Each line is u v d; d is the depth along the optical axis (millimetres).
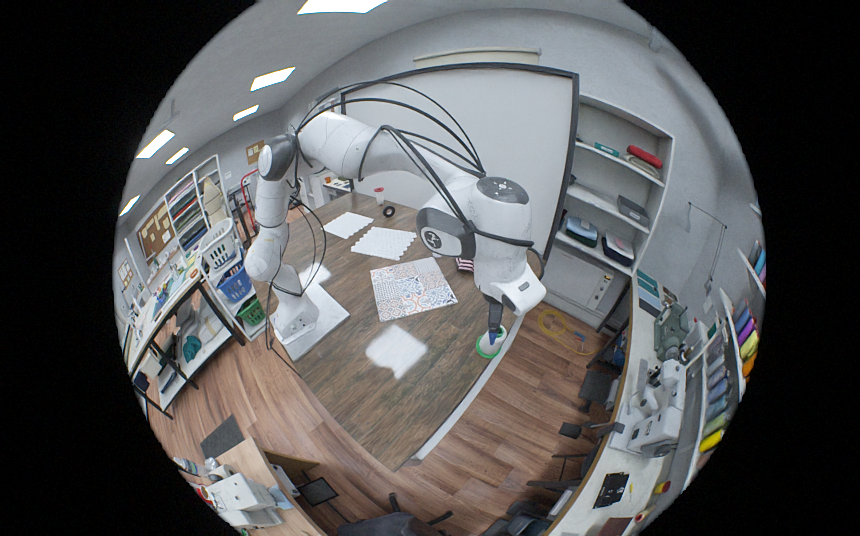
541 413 1207
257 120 3262
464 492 814
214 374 1116
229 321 1416
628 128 750
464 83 785
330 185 2417
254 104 2032
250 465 323
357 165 335
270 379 1298
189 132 827
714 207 409
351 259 1071
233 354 1373
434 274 978
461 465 974
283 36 473
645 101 512
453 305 853
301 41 737
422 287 918
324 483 711
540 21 541
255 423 944
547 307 1950
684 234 763
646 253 1104
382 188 1481
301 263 1053
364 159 326
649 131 623
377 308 832
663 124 508
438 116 987
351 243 1181
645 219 812
